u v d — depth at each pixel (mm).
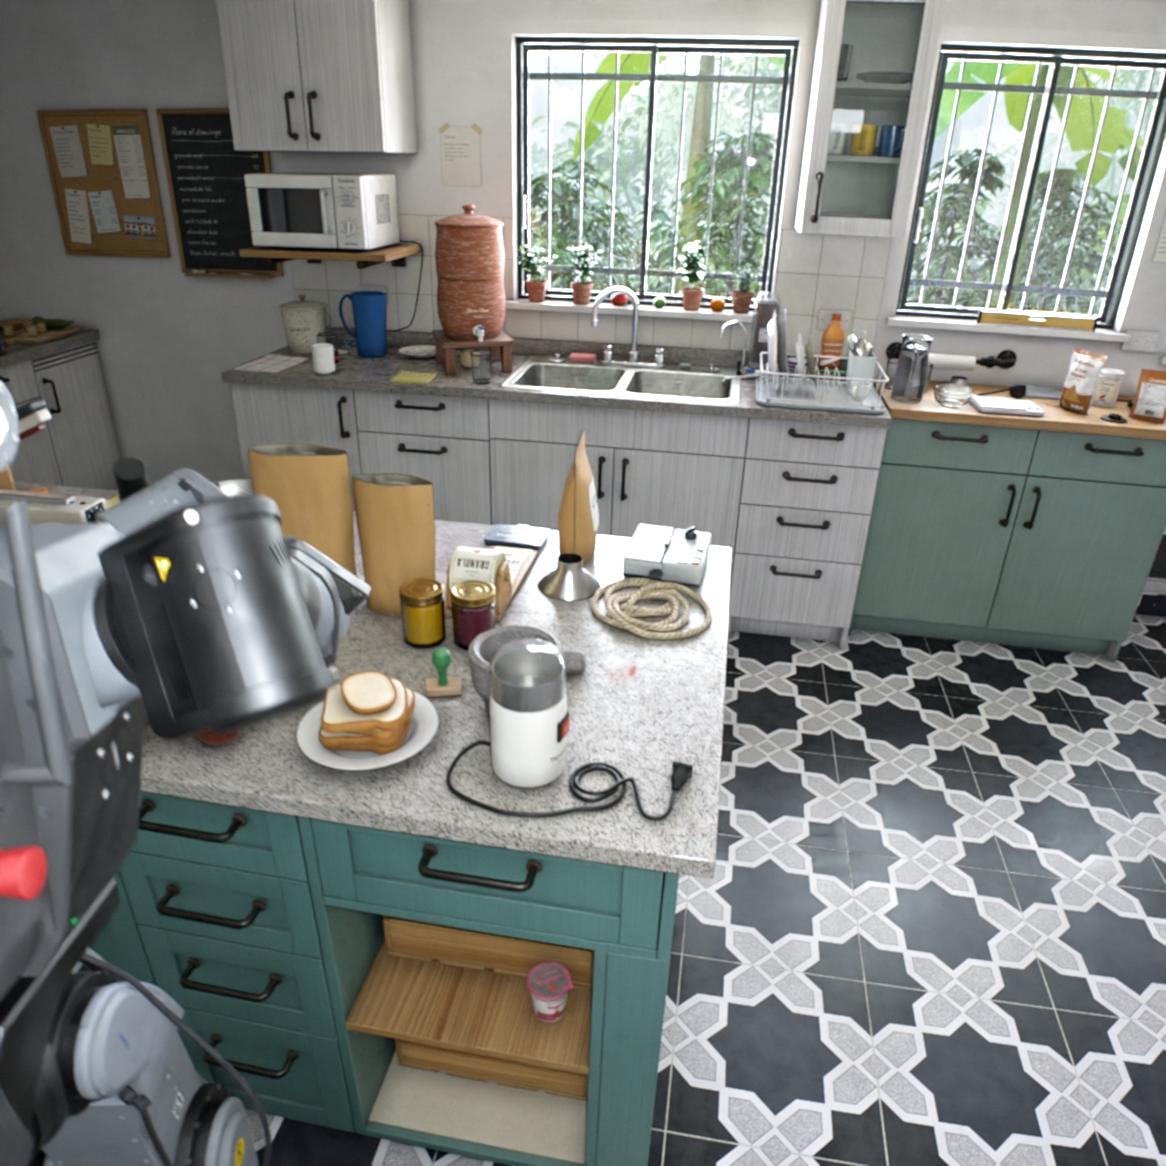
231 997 1261
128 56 3175
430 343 3464
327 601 726
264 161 3251
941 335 3127
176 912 1196
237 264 3458
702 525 3013
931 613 3135
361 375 3028
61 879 568
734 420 2827
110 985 706
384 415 3037
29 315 3737
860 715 2779
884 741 2656
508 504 3109
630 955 1131
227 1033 1384
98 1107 757
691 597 1558
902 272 3055
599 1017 1199
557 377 3271
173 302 3593
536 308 3304
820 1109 1604
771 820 2325
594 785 1087
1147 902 2078
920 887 2116
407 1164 1495
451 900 1142
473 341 3018
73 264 3593
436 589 1360
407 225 3282
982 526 2956
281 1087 1440
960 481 2901
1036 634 3171
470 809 1041
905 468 2914
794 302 3164
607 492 3020
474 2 2905
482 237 2885
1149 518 2841
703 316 3209
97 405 3785
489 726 1193
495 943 1370
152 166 3332
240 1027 1369
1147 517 2841
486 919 1146
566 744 1161
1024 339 3081
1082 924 2015
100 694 573
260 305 3532
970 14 2675
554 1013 1311
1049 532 2924
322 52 2761
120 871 1243
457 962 1407
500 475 3063
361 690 1126
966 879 2142
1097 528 2888
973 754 2605
